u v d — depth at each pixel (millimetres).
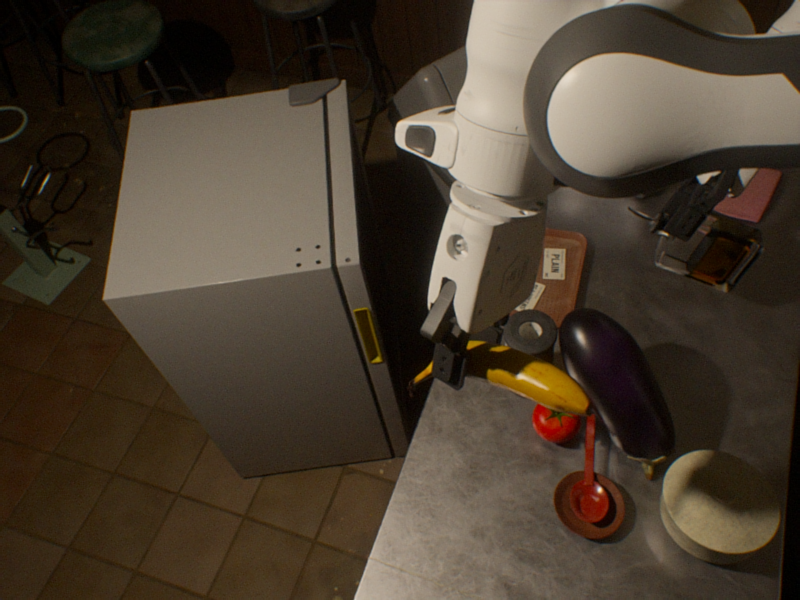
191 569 1932
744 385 990
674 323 1052
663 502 876
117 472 2108
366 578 915
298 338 1498
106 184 2751
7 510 2092
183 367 1551
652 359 1026
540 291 1104
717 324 1043
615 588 875
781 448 941
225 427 1784
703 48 381
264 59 2923
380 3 2535
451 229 580
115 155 2830
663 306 1069
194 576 1921
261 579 1892
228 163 1498
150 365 2290
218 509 2010
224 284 1336
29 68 3177
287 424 1799
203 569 1927
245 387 1639
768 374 995
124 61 2177
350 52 2752
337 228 1368
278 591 1871
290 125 1536
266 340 1495
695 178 992
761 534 821
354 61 2779
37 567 1993
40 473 2140
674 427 970
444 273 594
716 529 825
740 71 377
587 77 398
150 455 2122
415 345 2207
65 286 2502
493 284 592
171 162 1519
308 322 1455
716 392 989
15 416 2253
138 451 2134
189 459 2099
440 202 1846
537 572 894
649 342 1040
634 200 1180
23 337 2411
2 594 1969
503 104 520
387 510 957
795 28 841
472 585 895
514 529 924
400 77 2743
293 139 1512
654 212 1162
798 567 1529
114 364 2309
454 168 565
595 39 398
